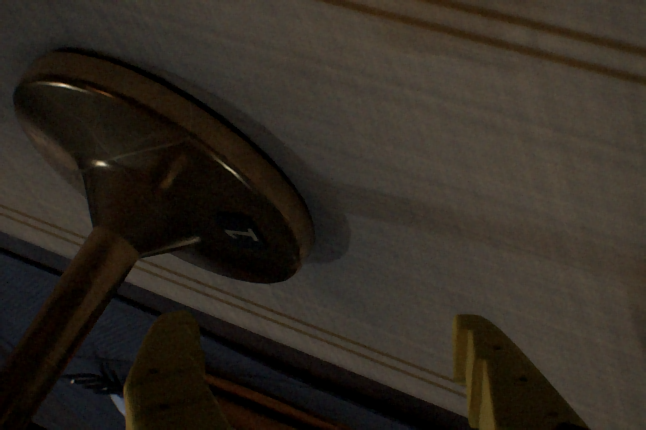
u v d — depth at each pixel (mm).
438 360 447
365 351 475
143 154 386
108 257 400
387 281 416
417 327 434
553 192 321
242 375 571
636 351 369
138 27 359
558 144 303
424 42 295
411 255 391
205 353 572
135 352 629
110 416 773
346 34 309
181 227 403
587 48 268
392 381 486
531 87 289
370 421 531
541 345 397
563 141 301
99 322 617
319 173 377
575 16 261
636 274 334
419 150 338
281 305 480
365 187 370
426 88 311
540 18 267
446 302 406
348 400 521
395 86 318
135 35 364
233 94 364
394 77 314
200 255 428
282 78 342
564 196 320
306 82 338
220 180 381
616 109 280
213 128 375
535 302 376
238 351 546
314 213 401
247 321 513
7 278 634
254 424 569
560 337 386
